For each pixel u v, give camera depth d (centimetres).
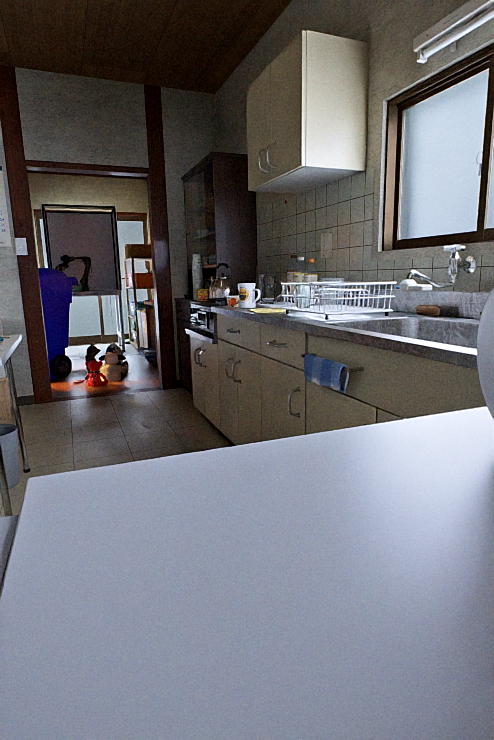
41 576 22.2
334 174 205.4
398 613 19.4
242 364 217.5
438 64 157.8
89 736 14.4
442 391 101.2
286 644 17.9
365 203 201.3
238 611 19.7
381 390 121.3
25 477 224.7
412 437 39.9
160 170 360.0
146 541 25.0
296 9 240.0
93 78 331.9
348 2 199.8
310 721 14.8
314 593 20.7
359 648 17.6
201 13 253.4
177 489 31.1
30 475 226.9
